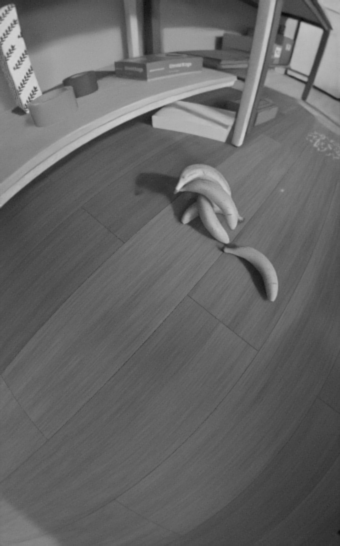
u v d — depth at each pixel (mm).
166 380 339
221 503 217
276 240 465
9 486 183
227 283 419
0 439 247
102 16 314
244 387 331
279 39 618
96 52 446
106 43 435
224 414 310
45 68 373
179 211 497
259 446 276
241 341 369
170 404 320
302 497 194
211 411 313
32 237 469
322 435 267
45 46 300
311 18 377
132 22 366
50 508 178
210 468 260
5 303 391
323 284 417
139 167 572
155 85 330
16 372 326
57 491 210
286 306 396
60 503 193
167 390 331
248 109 481
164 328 380
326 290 410
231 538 156
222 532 171
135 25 384
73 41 349
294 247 458
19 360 339
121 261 439
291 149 656
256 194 530
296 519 158
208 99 845
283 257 446
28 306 391
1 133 285
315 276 425
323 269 433
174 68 351
